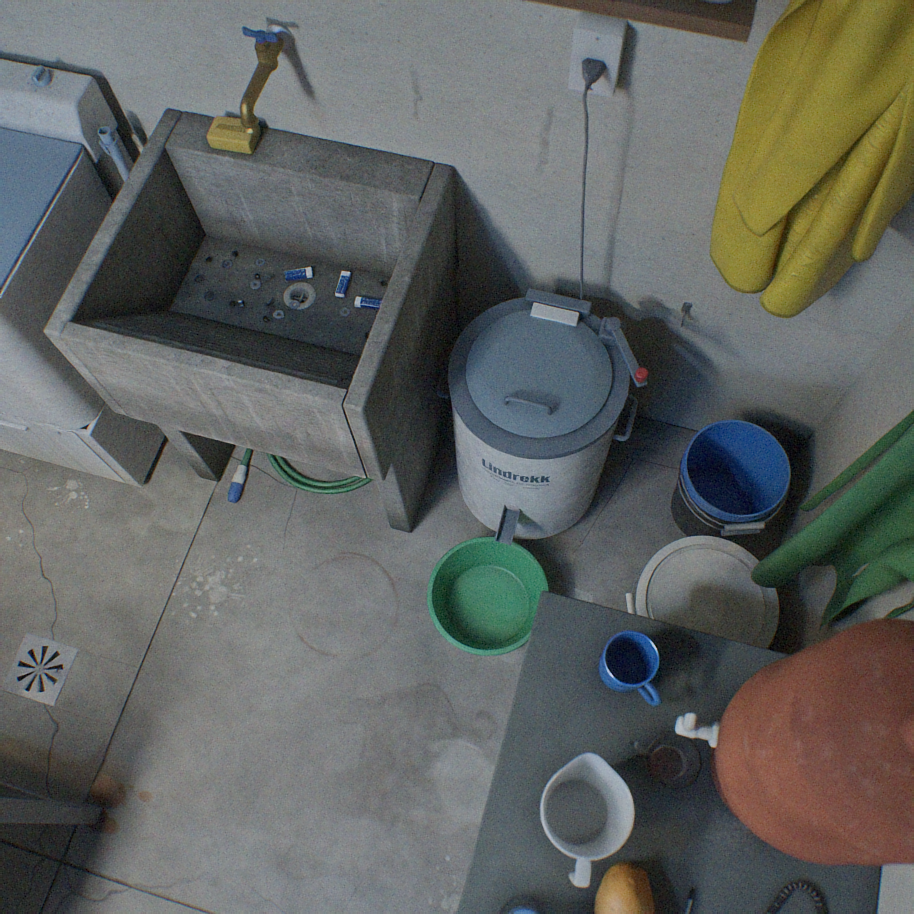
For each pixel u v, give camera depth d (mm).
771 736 928
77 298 1590
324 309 1913
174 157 1752
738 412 2267
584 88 1389
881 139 1233
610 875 1173
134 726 2127
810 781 845
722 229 1602
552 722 1303
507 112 1535
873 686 858
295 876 1995
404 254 1617
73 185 1718
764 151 1387
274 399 1555
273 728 2123
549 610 1368
